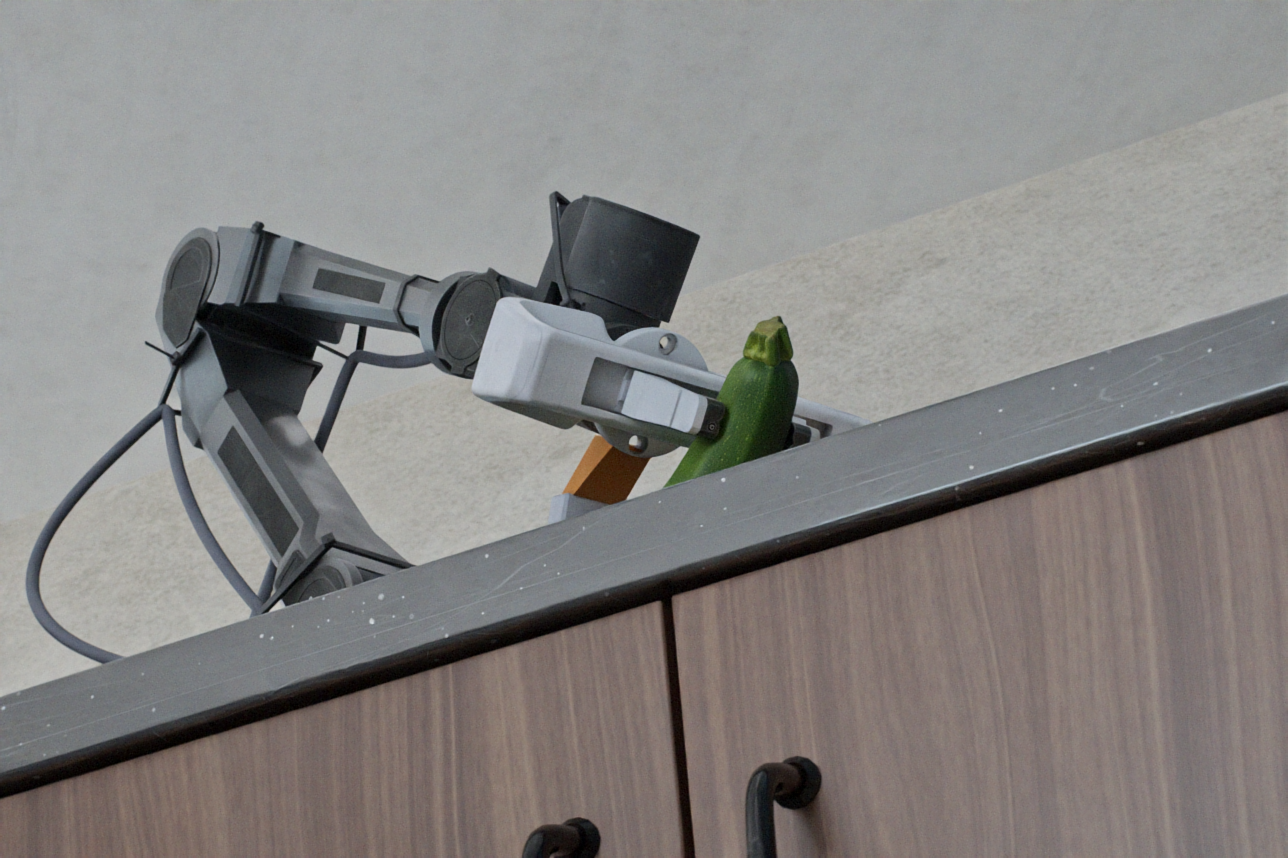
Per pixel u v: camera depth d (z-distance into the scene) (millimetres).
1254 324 1337
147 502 5353
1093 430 1351
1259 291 4619
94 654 1867
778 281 4981
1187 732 1292
